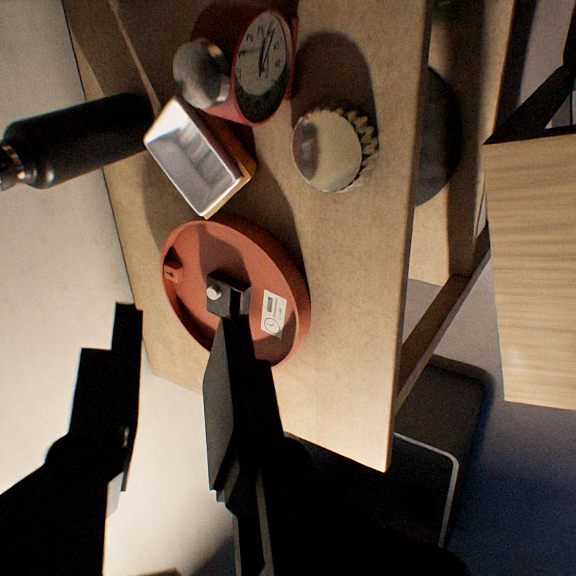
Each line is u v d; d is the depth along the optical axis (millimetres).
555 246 660
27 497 99
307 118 525
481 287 1418
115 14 610
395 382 676
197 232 693
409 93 481
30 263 711
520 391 791
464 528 1923
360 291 622
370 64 486
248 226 643
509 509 1761
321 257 627
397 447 1893
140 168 715
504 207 670
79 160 573
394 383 673
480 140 948
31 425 781
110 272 836
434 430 1391
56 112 570
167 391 1041
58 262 749
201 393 912
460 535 1953
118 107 614
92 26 637
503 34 850
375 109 505
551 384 758
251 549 121
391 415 703
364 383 693
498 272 717
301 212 610
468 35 876
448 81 927
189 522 1242
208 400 149
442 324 961
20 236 689
